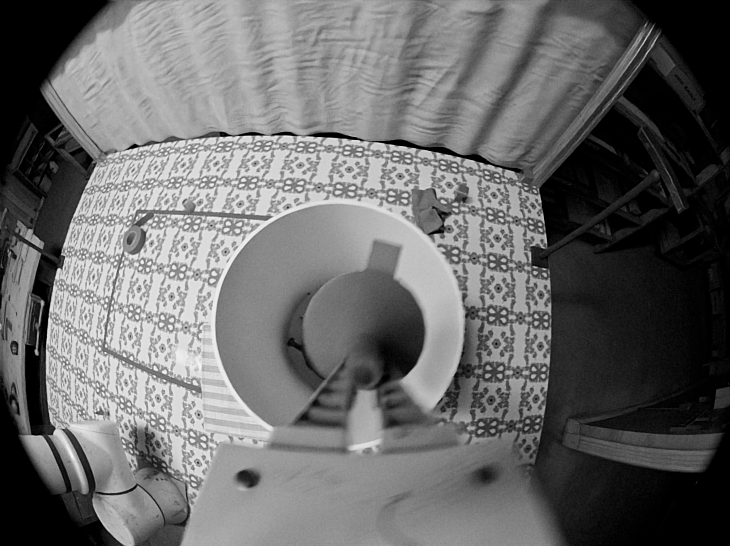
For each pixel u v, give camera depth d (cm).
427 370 39.3
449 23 39.8
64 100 34.8
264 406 32.1
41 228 147.6
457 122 71.2
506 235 75.9
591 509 115.4
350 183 76.9
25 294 52.8
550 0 23.9
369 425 34.9
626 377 146.3
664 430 61.3
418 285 45.0
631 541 86.1
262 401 33.0
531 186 81.7
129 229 66.6
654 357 151.4
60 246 145.3
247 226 72.0
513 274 72.9
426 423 9.3
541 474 127.8
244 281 37.4
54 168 160.6
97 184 74.2
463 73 52.9
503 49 42.8
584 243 171.9
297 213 35.6
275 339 55.2
